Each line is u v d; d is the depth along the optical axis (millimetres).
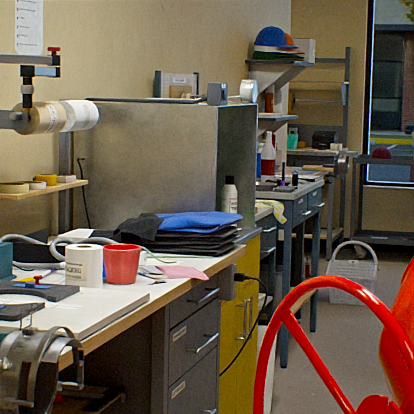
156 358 3070
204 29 5537
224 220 3399
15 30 3440
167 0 4925
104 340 2375
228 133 4350
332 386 1633
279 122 6950
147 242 3435
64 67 3833
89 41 4046
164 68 4934
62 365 2153
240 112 4328
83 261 2748
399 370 1764
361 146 9406
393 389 1809
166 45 4945
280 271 5739
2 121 3153
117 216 3856
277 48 6390
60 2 3770
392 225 9397
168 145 3777
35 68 2983
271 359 4672
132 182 3827
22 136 3531
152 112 3781
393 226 9396
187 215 3475
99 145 3847
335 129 9372
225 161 4365
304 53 6663
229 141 4352
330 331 6334
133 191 3830
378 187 9385
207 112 3726
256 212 4853
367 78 9396
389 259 9000
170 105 3760
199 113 3734
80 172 3877
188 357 3301
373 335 6258
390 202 9381
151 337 3112
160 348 3063
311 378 5316
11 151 3459
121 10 4357
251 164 4337
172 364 3142
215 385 3637
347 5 9309
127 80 4468
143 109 3788
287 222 5406
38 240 3410
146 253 3220
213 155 3732
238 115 4331
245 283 4183
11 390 1776
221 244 3375
